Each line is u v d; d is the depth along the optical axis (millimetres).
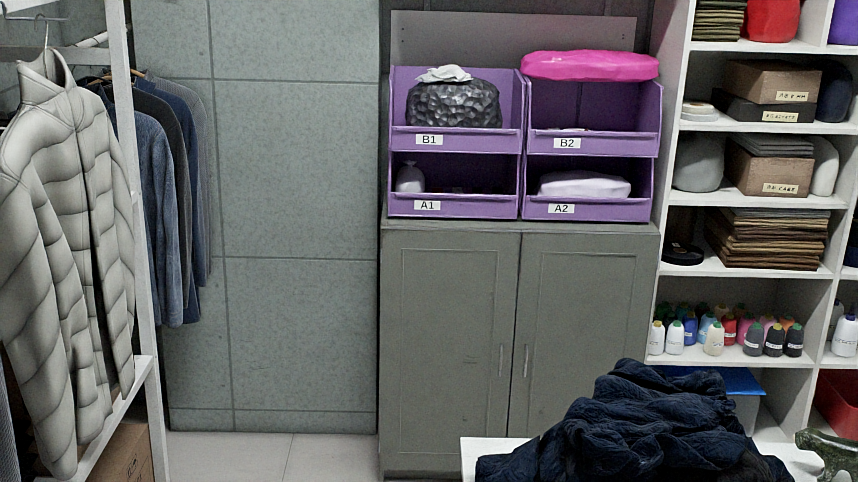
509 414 2838
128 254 1901
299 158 2820
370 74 2723
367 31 2674
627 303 2695
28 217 1421
